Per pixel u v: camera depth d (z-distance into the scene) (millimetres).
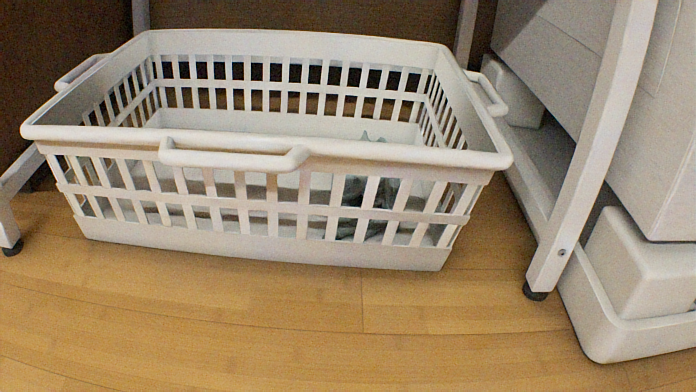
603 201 619
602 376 370
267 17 815
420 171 395
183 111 696
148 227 455
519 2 650
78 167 401
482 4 798
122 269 446
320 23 825
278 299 440
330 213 433
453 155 369
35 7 467
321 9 809
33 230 473
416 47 652
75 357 341
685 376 356
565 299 449
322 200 577
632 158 372
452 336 416
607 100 327
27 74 483
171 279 445
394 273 485
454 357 394
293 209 430
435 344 407
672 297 347
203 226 514
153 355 363
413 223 552
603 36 415
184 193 421
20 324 354
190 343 381
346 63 665
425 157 369
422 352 398
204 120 703
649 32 288
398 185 547
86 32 630
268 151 368
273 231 452
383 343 405
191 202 428
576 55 482
